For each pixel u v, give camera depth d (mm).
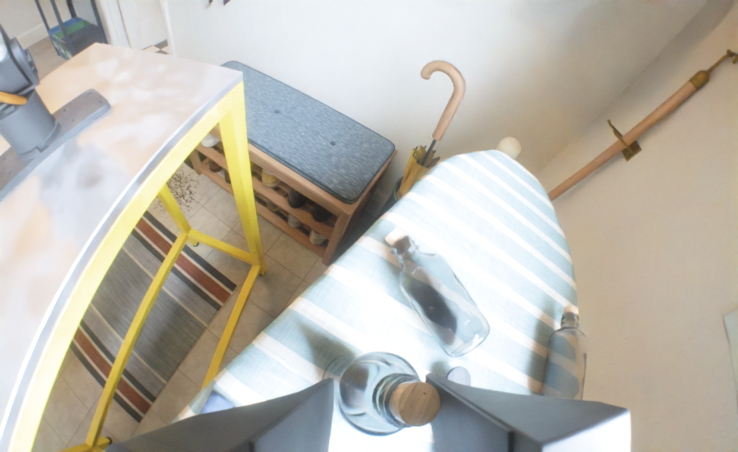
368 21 658
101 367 637
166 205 710
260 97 836
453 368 162
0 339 90
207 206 1098
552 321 227
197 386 750
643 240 271
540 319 224
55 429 442
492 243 251
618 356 227
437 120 812
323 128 834
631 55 371
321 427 72
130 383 658
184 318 848
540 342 211
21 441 75
